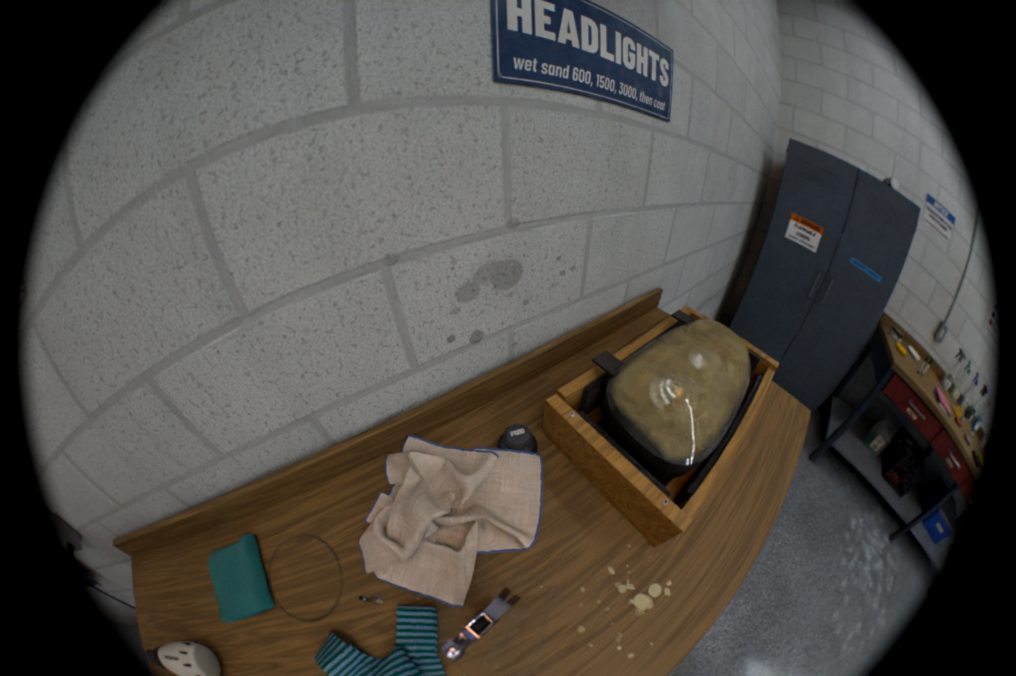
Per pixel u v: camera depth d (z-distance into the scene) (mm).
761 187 1217
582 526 388
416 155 294
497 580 327
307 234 270
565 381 635
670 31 322
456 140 309
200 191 159
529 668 218
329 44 152
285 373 335
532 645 247
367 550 343
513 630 266
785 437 452
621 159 481
